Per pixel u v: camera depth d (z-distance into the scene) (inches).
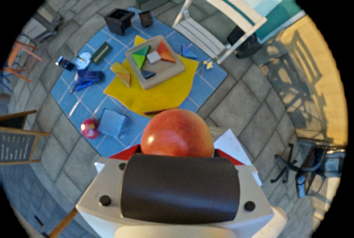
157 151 4.47
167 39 17.53
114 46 17.05
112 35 16.88
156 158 2.25
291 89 38.20
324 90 21.35
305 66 24.69
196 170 1.97
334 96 17.20
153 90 17.77
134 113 17.85
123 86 17.51
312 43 15.47
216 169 1.98
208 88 18.31
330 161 22.10
